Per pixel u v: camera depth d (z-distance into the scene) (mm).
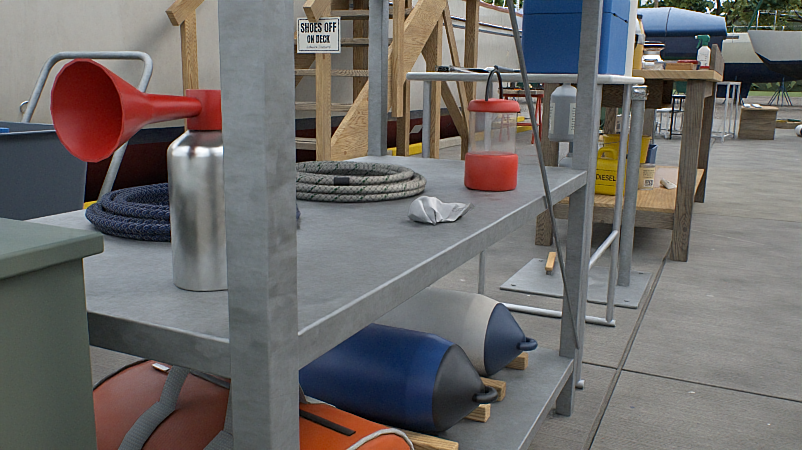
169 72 4011
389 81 4241
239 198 456
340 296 587
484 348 1361
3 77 3233
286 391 492
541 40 1603
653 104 3216
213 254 587
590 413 1598
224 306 556
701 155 4455
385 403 1157
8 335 426
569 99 2257
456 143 8160
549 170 1457
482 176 1158
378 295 614
